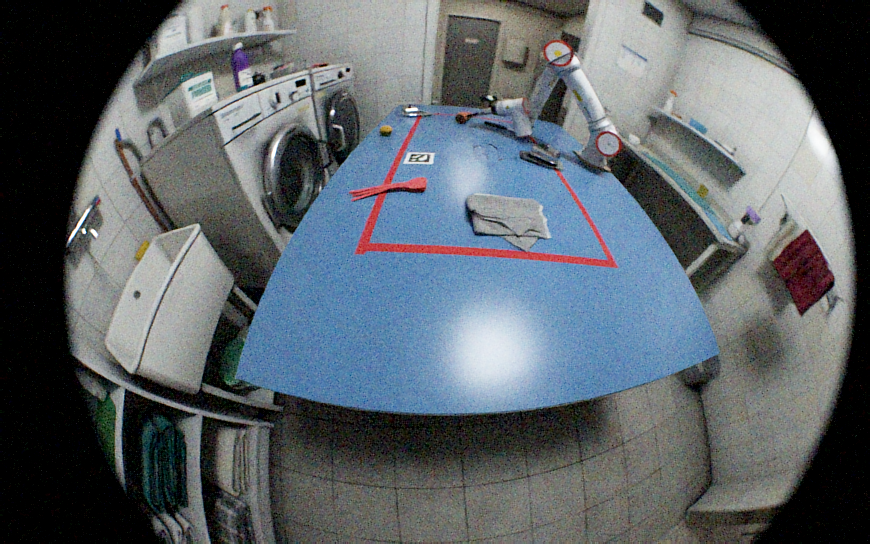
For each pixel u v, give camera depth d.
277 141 0.513
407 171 0.641
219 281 0.494
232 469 0.400
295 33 0.636
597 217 0.614
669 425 0.875
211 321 0.447
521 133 0.881
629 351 0.359
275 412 0.788
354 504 0.615
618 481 0.714
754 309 0.626
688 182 1.112
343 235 0.458
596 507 0.638
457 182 0.622
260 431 0.655
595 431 0.903
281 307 0.341
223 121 0.274
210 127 0.253
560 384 0.319
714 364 0.892
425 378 0.310
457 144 0.810
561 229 0.547
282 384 0.266
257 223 0.557
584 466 0.791
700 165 0.967
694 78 0.649
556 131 1.205
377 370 0.308
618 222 0.622
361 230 0.472
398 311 0.369
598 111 0.626
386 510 0.626
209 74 0.192
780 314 0.403
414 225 0.494
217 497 0.271
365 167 0.647
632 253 0.537
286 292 0.360
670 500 0.547
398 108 1.185
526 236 0.504
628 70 0.961
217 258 0.482
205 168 0.333
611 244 0.544
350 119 1.173
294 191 0.929
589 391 0.313
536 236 0.505
